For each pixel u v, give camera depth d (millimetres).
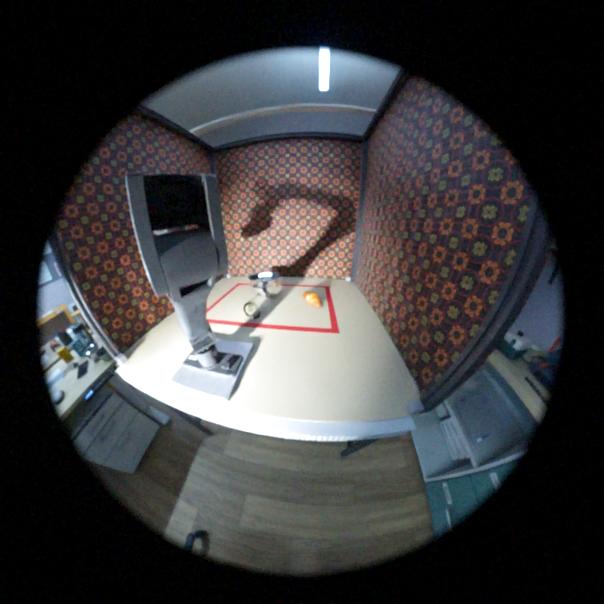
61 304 876
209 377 327
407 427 227
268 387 329
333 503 459
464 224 173
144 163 273
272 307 672
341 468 635
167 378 309
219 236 132
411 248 366
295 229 890
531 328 319
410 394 292
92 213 173
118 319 331
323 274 1044
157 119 199
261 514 398
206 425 820
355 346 456
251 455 696
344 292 839
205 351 327
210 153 587
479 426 340
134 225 67
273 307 672
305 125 949
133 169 243
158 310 525
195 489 440
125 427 420
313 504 460
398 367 370
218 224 127
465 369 158
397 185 379
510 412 325
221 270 155
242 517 368
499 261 118
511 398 352
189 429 762
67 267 133
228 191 764
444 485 294
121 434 380
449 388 183
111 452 281
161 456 536
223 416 256
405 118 213
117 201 241
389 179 424
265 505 445
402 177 340
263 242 949
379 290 606
